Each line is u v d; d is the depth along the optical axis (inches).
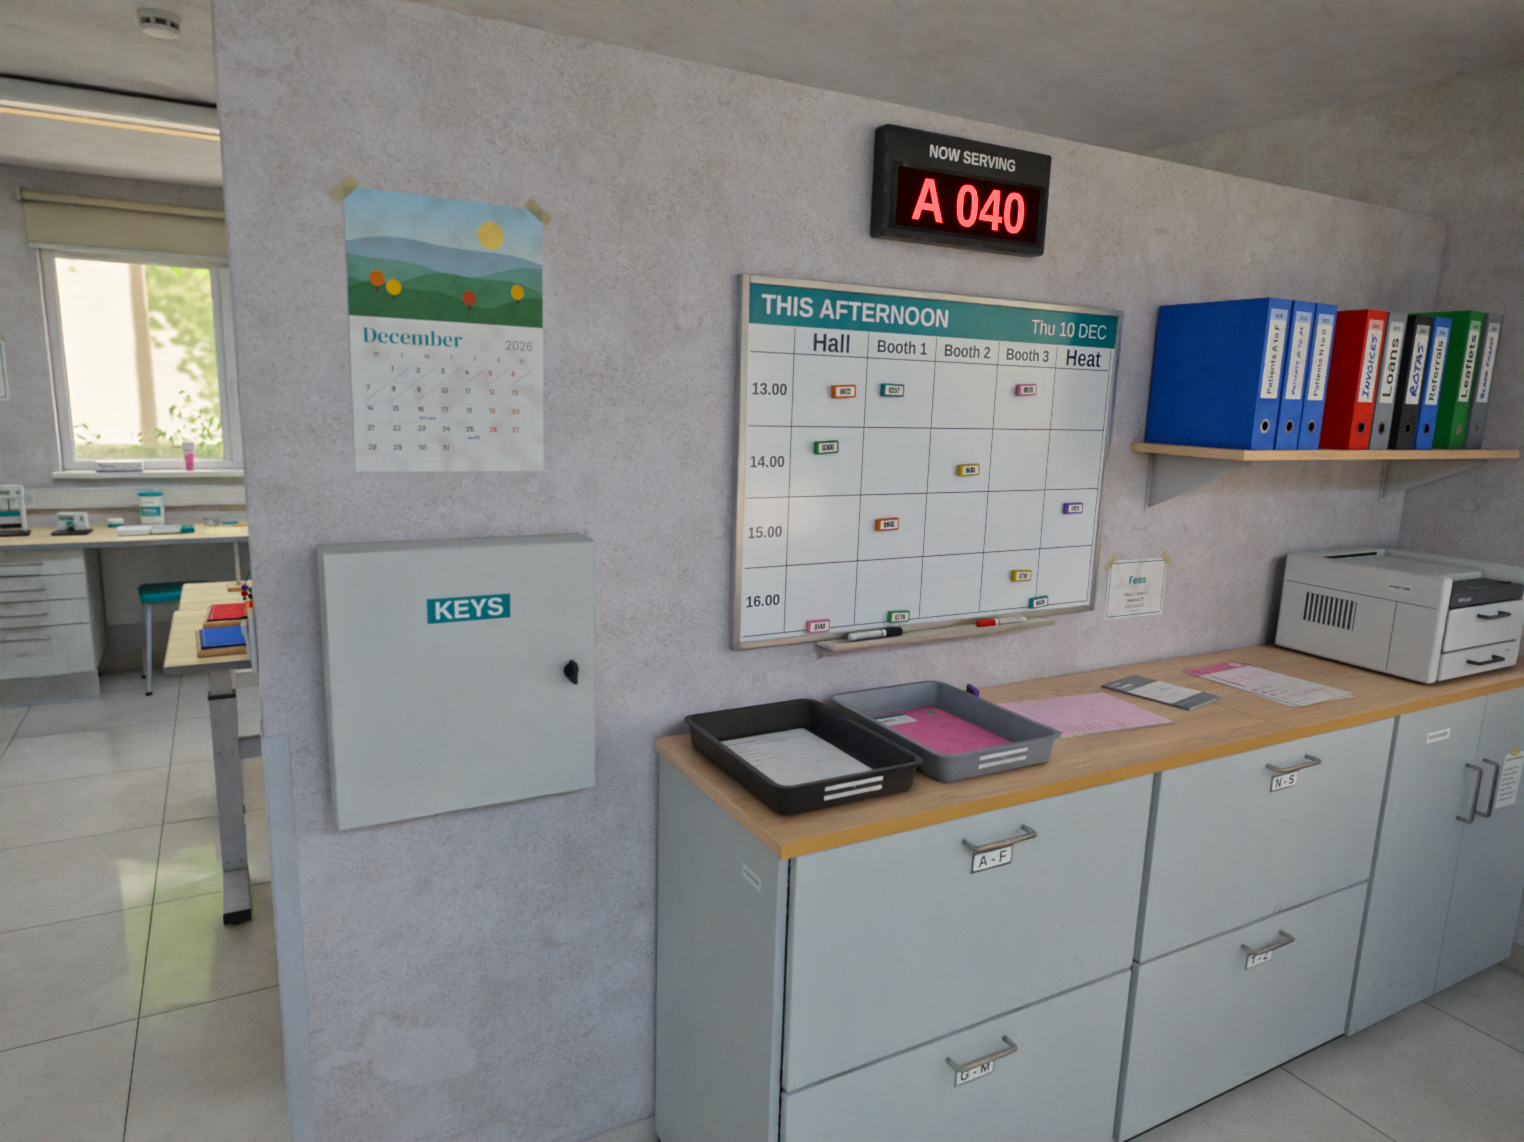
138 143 159.47
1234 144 131.96
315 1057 64.76
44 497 189.88
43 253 186.88
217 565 207.16
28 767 151.66
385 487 60.34
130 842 128.50
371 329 58.25
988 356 80.71
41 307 185.60
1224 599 102.70
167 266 197.70
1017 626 84.48
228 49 52.42
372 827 63.80
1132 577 94.97
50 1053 88.36
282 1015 63.10
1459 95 108.05
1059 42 101.69
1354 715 82.73
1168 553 97.02
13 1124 79.93
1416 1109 86.75
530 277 62.20
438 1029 68.63
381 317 58.39
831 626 78.01
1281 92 115.50
